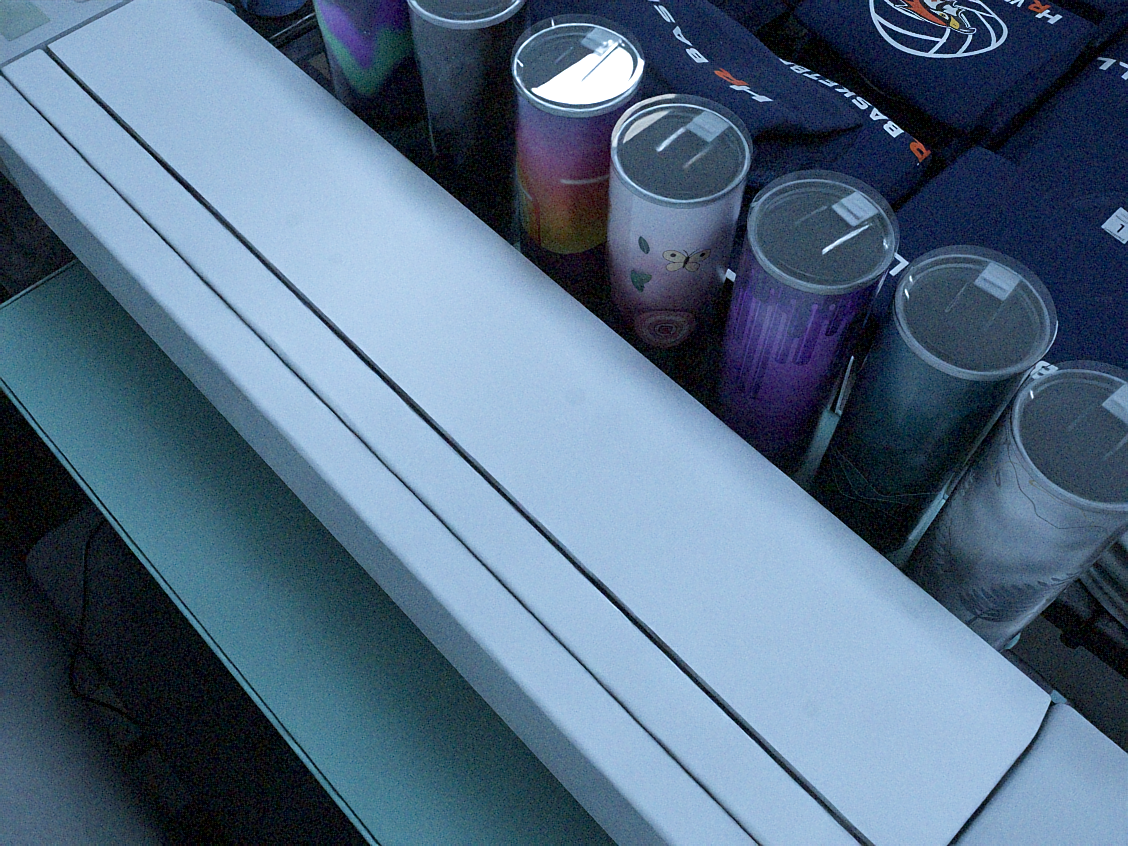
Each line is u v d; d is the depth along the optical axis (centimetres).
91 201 62.1
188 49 68.2
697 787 45.2
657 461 52.9
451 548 50.8
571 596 49.3
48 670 104.7
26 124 65.3
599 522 51.1
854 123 102.1
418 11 61.1
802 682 47.1
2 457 185.7
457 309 57.6
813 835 43.9
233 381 55.9
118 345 73.5
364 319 57.3
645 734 46.4
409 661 62.1
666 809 44.7
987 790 44.8
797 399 59.2
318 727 60.1
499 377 55.4
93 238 61.7
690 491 52.0
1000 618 55.6
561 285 69.7
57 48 68.2
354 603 63.9
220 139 64.1
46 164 63.6
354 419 54.2
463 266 59.2
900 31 115.4
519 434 53.6
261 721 91.6
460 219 63.5
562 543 50.6
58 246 89.6
